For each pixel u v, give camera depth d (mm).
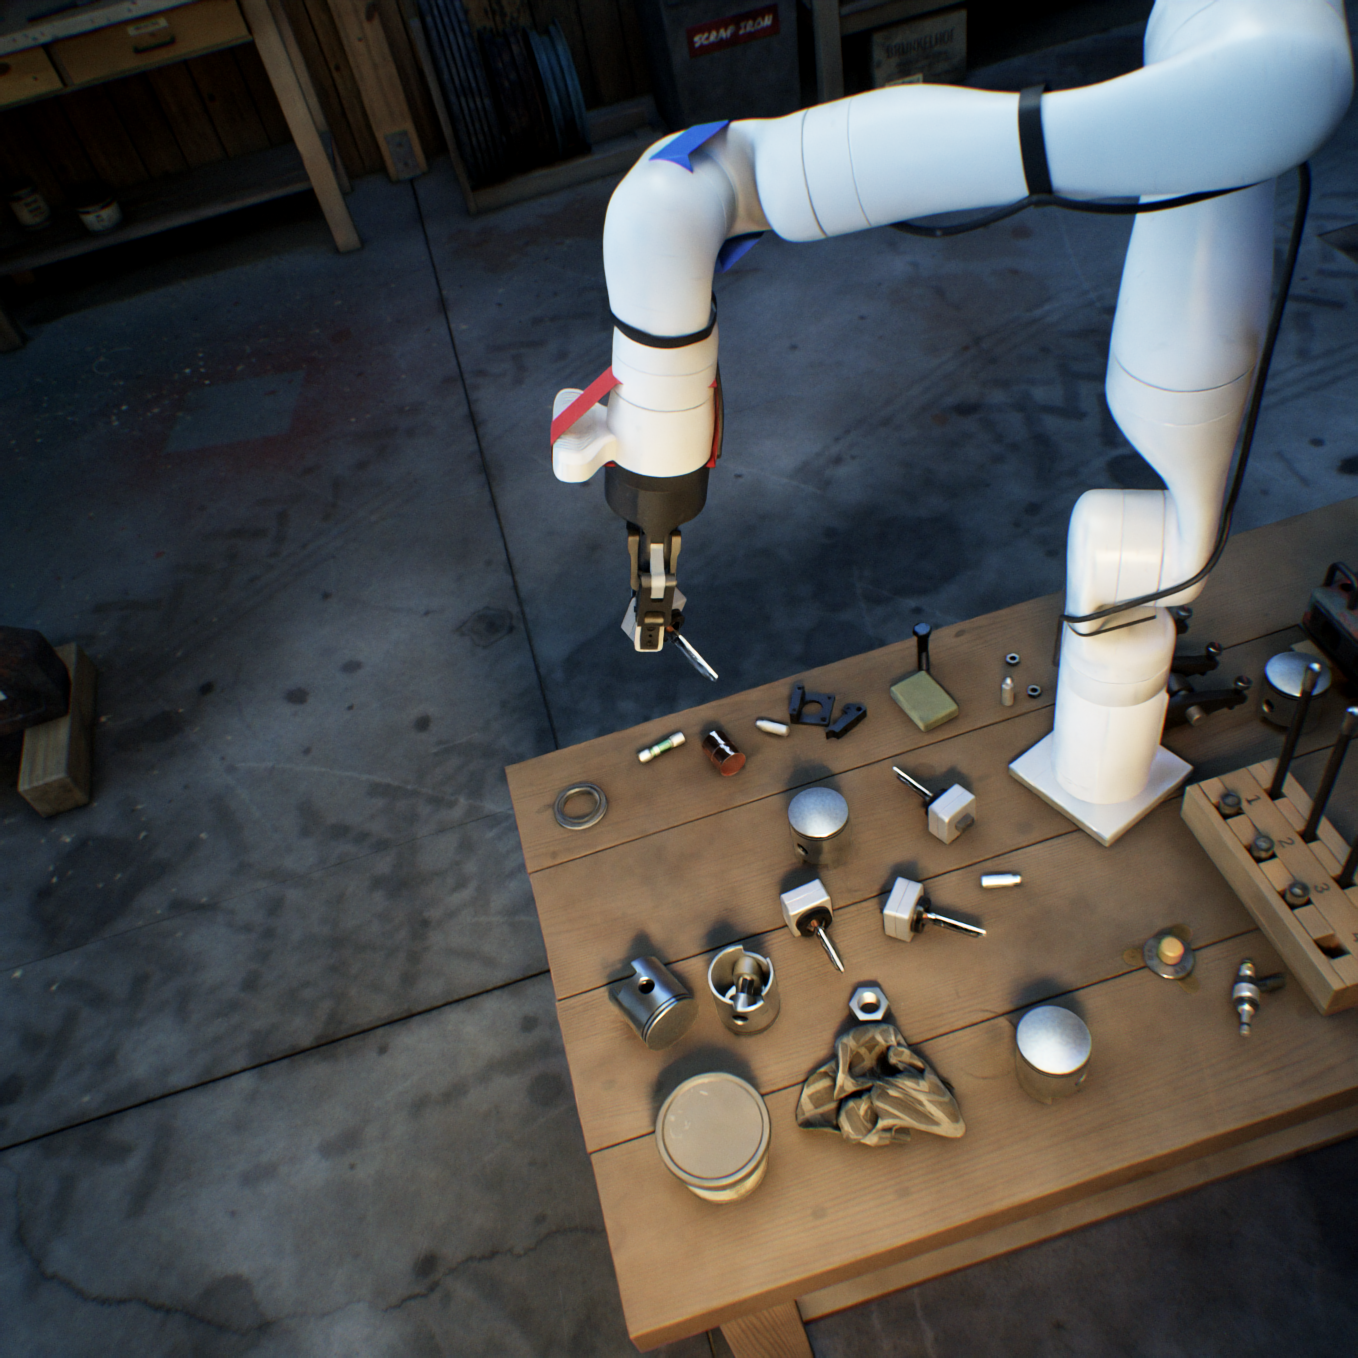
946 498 2703
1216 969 1037
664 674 2490
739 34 3797
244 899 2286
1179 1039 1002
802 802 1151
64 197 4212
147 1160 1963
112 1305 1815
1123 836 1138
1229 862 1072
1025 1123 978
